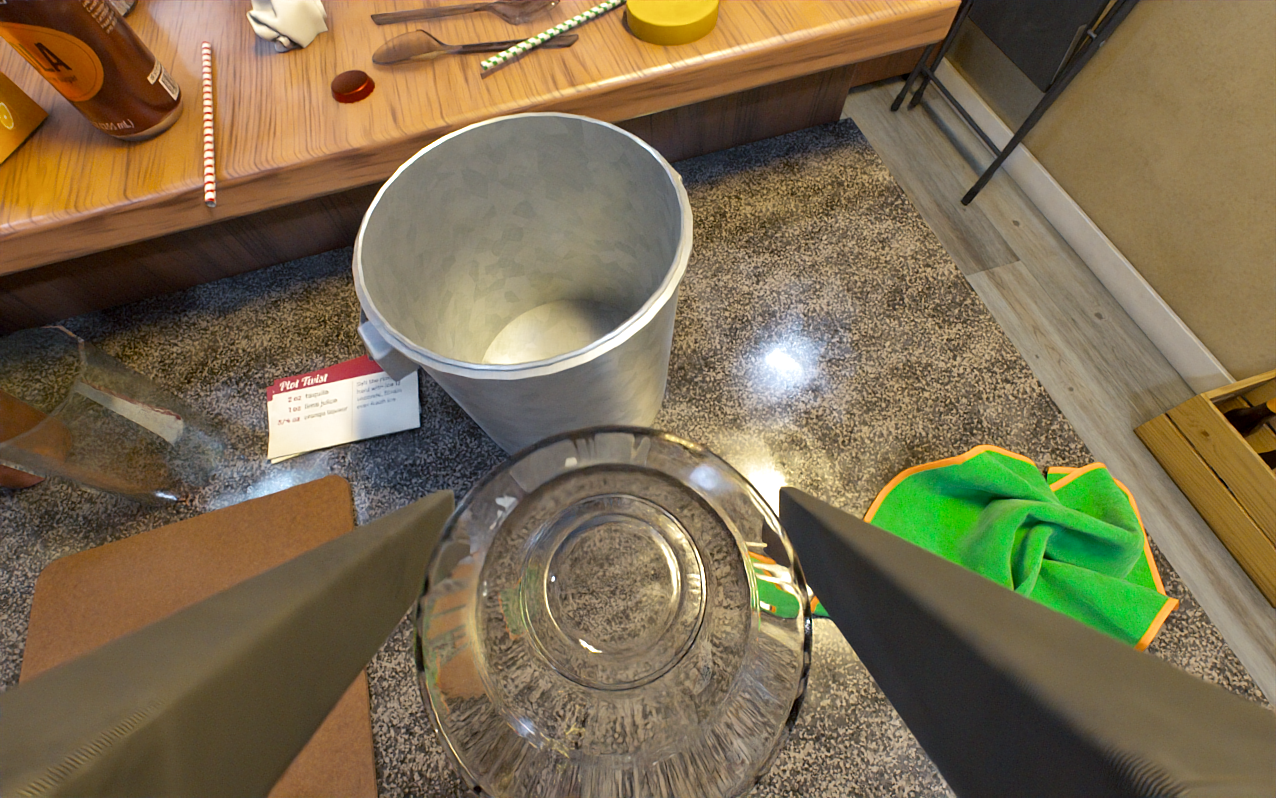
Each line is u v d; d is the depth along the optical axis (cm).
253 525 45.0
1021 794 5.9
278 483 47.0
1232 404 131.3
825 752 36.2
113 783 5.0
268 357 52.8
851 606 10.3
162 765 5.5
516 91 43.6
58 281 53.0
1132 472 133.1
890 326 50.0
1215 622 118.1
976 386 46.9
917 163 181.6
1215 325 133.5
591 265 48.5
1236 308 128.3
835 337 49.9
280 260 57.9
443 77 45.0
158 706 5.6
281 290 56.3
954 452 44.5
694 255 55.0
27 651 41.7
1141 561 39.9
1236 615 118.4
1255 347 126.9
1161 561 40.0
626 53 44.9
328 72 46.2
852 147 60.2
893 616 8.6
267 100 45.1
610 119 46.2
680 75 44.5
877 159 59.2
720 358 49.7
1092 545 38.2
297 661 7.8
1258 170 117.7
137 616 42.4
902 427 45.7
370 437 48.0
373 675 39.9
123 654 6.5
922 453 44.6
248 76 46.7
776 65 46.1
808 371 48.5
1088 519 36.8
